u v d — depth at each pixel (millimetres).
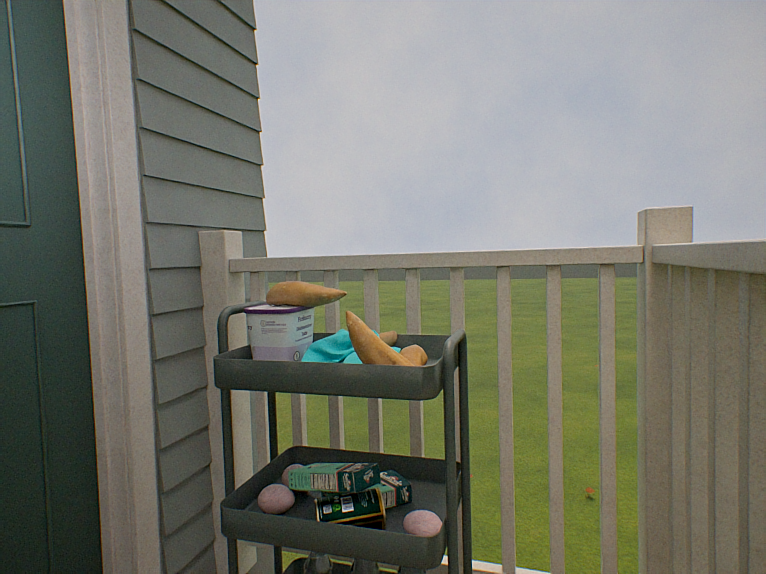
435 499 1071
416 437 1291
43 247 1063
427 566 837
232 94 1584
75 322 1133
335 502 925
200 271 1423
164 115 1290
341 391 861
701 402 871
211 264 1410
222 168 1525
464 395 1039
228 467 1016
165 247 1286
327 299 1015
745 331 641
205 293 1423
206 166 1450
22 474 1019
